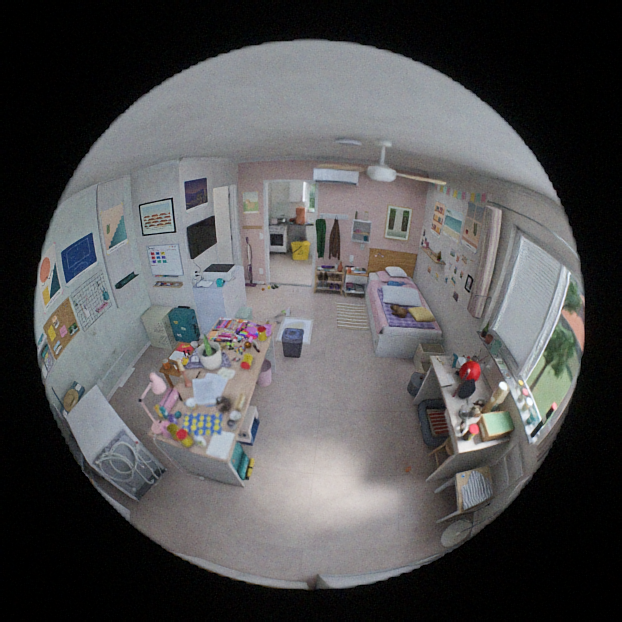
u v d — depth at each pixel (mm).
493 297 1978
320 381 2935
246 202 4212
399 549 1147
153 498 1401
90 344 2005
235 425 1562
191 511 1421
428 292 3806
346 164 3677
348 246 4508
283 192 6320
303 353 3360
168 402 1577
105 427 1172
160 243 2733
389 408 2579
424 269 4023
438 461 1785
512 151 520
